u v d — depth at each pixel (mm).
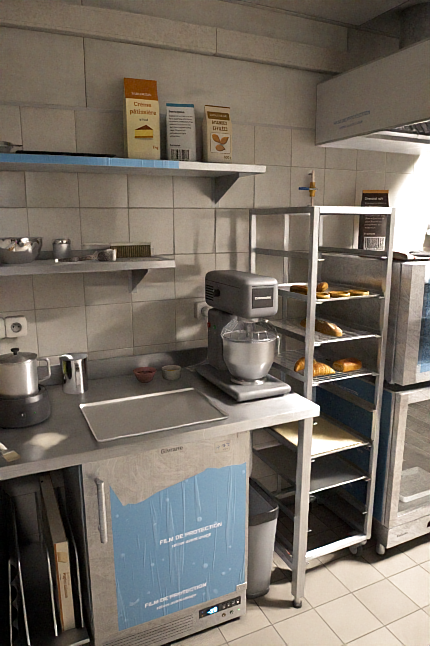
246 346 1796
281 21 2157
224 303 1888
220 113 1998
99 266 1751
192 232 2173
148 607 1692
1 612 1698
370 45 2379
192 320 2257
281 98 2230
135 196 2035
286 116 2259
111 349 2121
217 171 1900
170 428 1568
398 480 2120
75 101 1865
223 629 1864
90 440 1493
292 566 1954
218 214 2210
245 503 1784
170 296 2188
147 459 1579
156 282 2147
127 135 1837
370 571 2173
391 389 2083
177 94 2026
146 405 1777
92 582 1580
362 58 2320
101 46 1865
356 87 2049
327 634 1835
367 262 2129
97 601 1602
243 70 2127
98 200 1975
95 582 1585
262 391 1811
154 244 2110
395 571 2170
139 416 1676
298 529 1887
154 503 1621
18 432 1549
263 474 2610
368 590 2058
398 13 2144
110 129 1940
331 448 2065
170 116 1941
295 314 2496
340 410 2396
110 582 1609
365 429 2239
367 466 2249
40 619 1670
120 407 1758
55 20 1740
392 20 2222
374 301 2112
